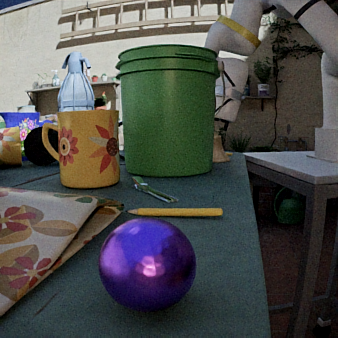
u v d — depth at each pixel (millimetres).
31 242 170
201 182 419
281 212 2367
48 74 3197
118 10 2938
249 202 308
